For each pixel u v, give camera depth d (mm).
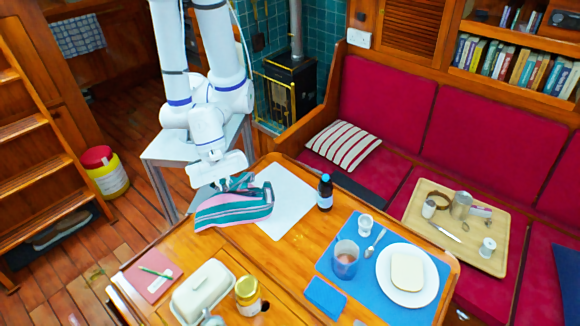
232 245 1036
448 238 1316
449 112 1593
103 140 2061
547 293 1205
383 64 1782
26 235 1570
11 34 1533
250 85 1424
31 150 1756
